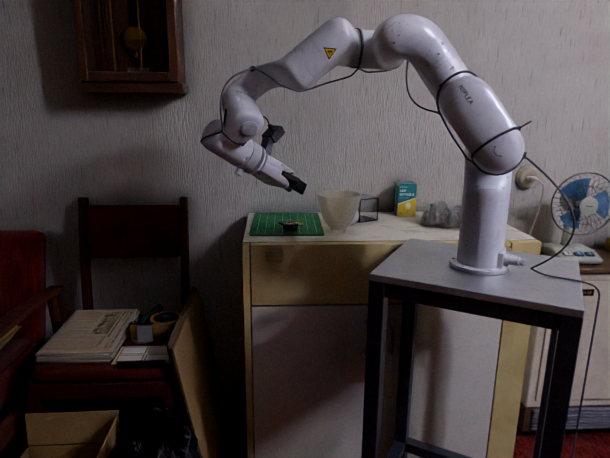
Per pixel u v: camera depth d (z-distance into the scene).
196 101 1.597
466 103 0.883
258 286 1.322
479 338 1.395
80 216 1.615
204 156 1.643
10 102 1.570
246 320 1.345
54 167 1.628
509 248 1.324
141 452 1.101
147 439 1.324
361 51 1.063
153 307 1.603
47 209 1.661
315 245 1.301
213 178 1.663
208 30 1.545
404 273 1.015
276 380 1.396
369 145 1.661
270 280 1.319
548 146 1.693
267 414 1.422
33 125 1.591
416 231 1.435
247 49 1.565
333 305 1.350
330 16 1.553
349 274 1.327
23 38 1.525
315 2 1.540
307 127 1.636
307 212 1.687
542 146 1.691
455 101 0.890
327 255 1.310
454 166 1.694
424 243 1.239
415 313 1.307
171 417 1.228
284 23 1.551
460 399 1.442
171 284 1.750
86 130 1.603
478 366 1.417
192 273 1.744
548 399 0.897
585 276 1.569
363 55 1.073
